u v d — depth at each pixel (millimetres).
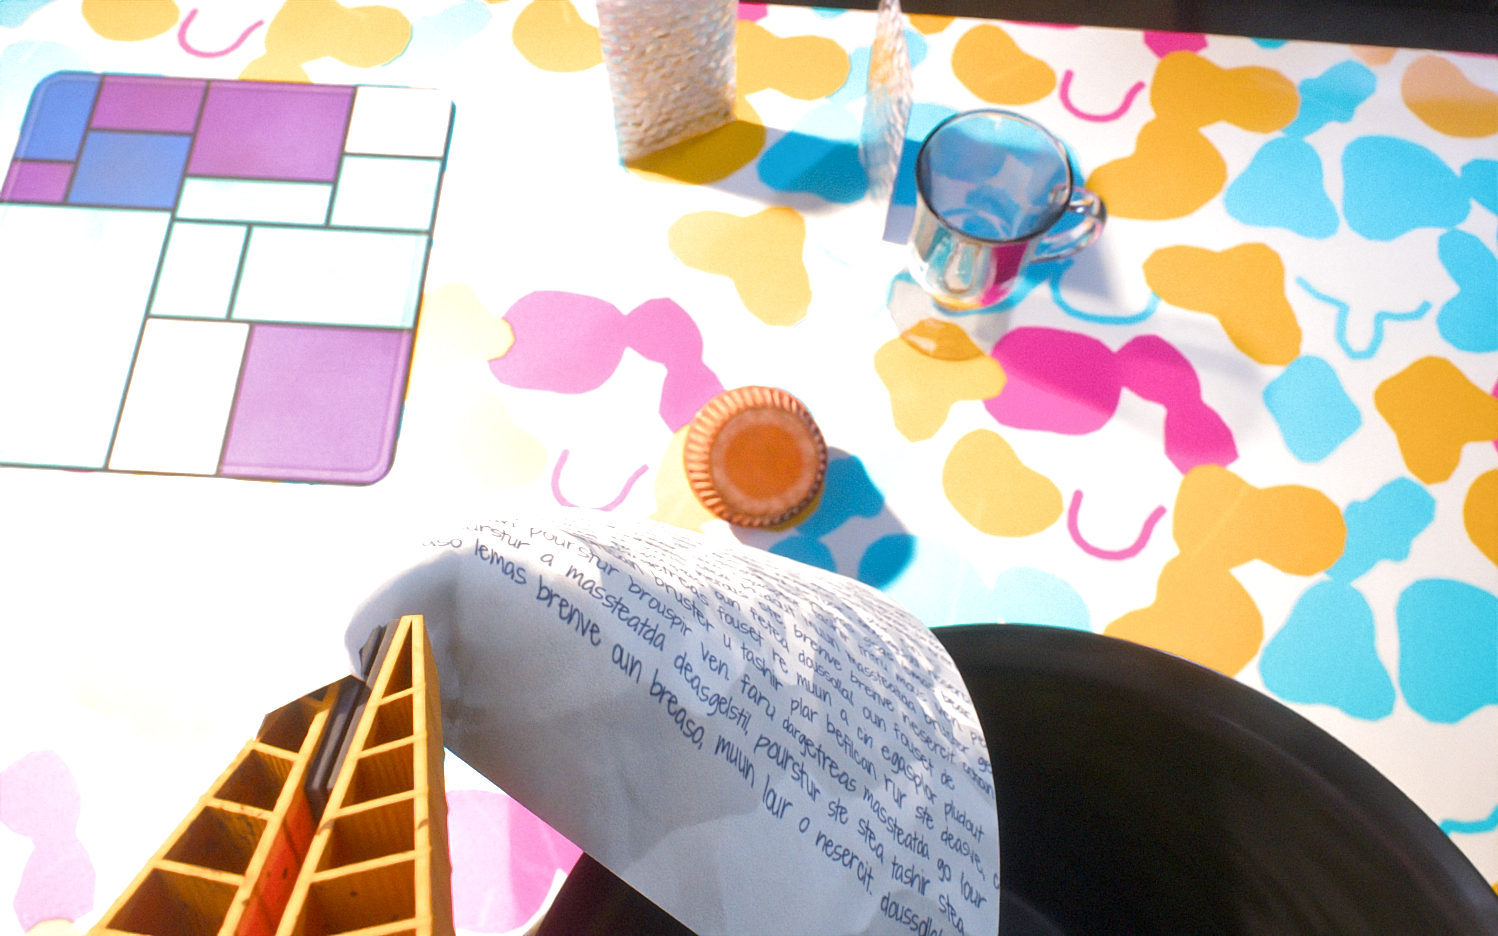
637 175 776
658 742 232
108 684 655
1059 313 739
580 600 229
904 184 774
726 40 712
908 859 274
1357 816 384
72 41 816
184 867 148
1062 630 402
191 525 689
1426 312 739
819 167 778
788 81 804
